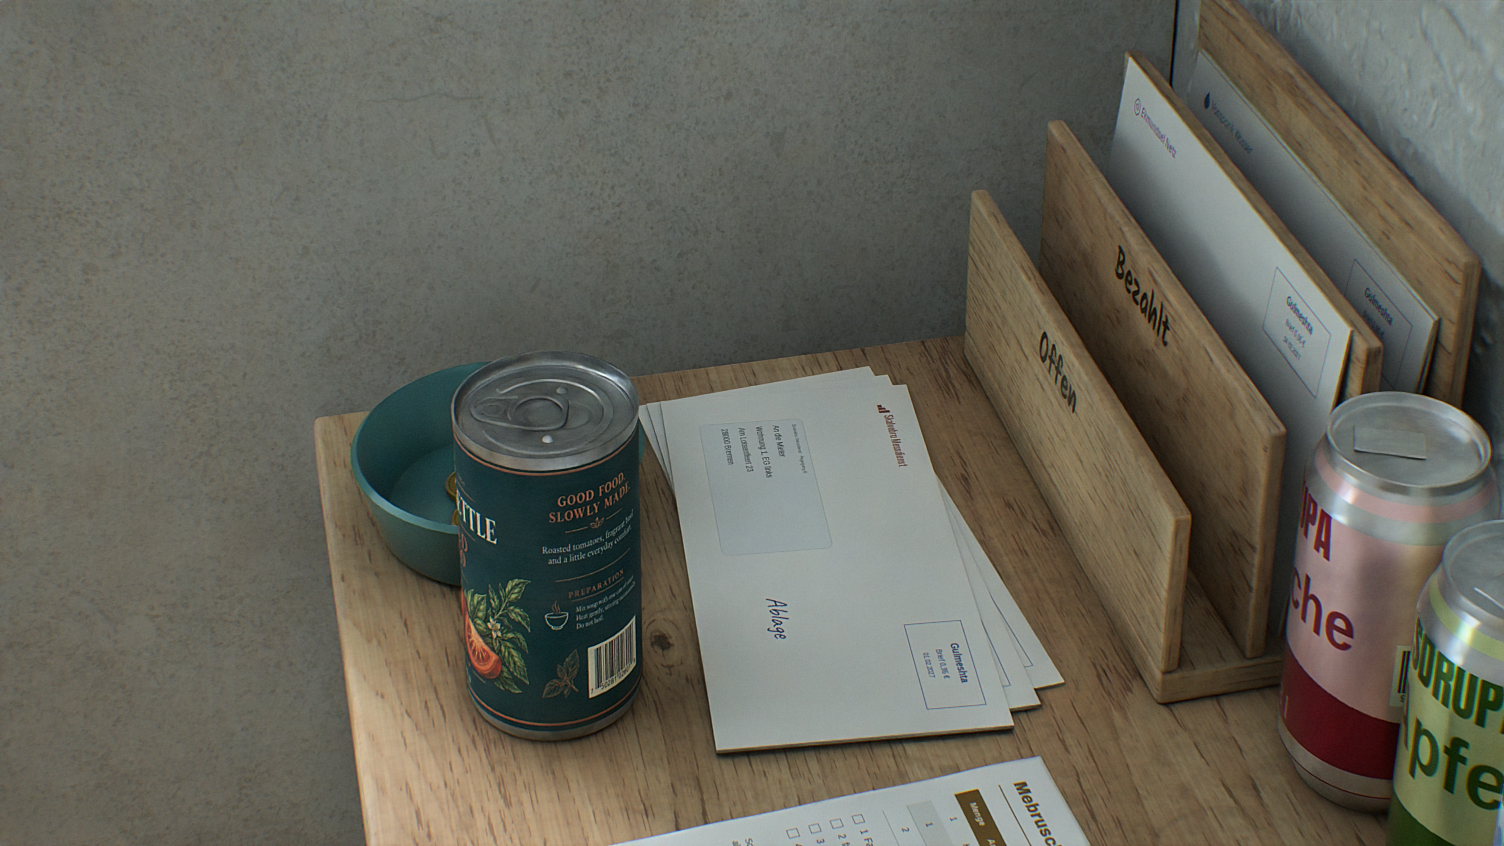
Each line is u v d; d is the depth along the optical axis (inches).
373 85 42.31
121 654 45.72
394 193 43.21
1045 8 44.66
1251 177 40.02
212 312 43.34
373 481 39.09
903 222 45.79
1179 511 34.61
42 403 43.30
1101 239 40.18
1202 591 37.28
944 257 46.30
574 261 44.56
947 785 34.41
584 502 33.59
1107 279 40.07
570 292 44.80
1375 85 37.91
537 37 42.64
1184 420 37.33
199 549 45.20
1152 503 35.25
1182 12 45.19
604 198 44.18
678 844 33.41
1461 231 35.68
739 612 37.42
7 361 42.83
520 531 33.66
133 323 43.08
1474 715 29.79
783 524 39.32
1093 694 36.08
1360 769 33.36
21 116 41.11
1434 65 36.02
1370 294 36.31
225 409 44.17
